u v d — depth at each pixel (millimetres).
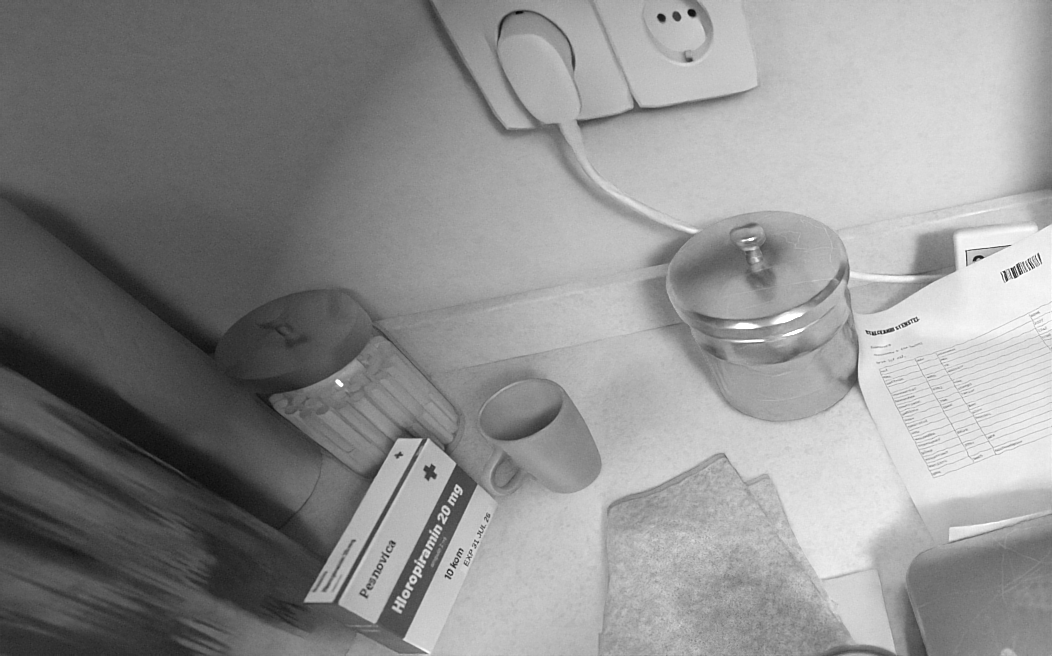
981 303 565
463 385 571
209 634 369
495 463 448
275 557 406
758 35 468
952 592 413
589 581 469
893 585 461
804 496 502
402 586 421
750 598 442
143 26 384
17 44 376
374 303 543
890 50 498
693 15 433
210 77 409
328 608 385
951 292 564
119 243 464
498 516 500
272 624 398
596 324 581
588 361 582
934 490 500
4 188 424
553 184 509
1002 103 551
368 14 406
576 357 585
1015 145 583
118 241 463
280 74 417
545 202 517
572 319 571
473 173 488
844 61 495
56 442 308
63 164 423
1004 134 573
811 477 511
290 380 430
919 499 496
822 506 496
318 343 439
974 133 565
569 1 394
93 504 318
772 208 570
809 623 432
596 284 557
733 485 498
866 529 485
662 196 537
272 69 414
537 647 444
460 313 543
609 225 544
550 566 476
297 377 430
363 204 485
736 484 498
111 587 327
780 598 442
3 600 298
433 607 445
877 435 530
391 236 507
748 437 533
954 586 415
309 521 502
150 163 434
